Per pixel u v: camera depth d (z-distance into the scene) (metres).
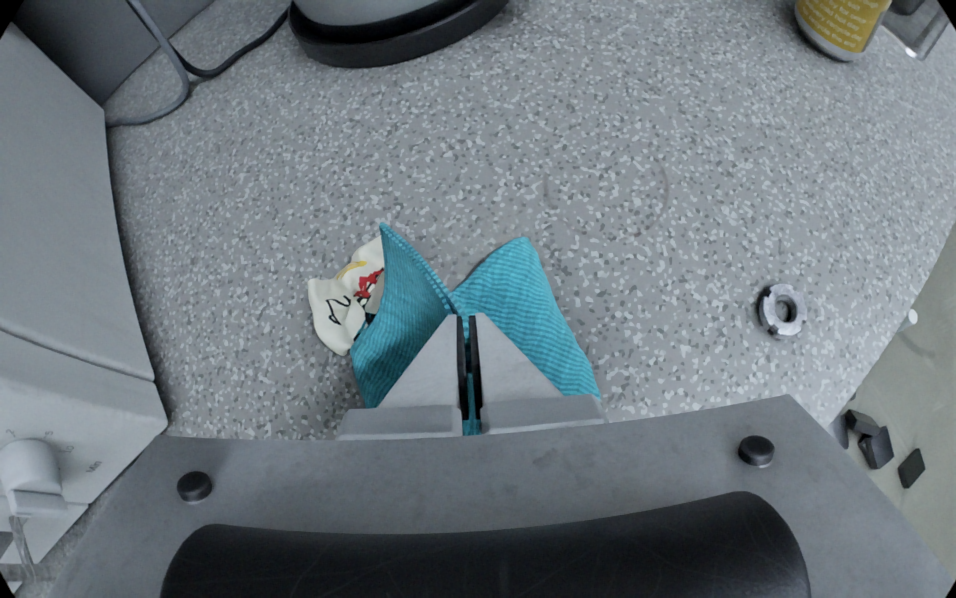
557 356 0.210
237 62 0.336
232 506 0.060
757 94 0.249
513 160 0.259
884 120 0.230
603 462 0.068
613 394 0.216
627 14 0.283
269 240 0.272
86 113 0.304
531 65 0.279
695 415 0.076
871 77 0.241
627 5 0.286
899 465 0.876
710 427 0.072
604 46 0.276
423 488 0.065
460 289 0.234
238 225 0.280
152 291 0.280
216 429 0.242
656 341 0.219
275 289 0.261
